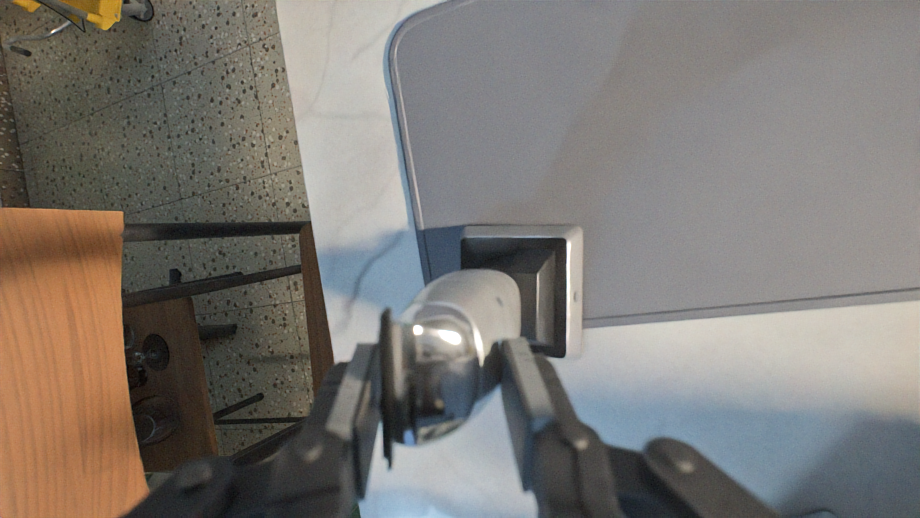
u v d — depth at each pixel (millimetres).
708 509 67
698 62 211
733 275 212
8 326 381
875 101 188
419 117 266
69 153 1565
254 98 1245
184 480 70
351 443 88
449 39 255
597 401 241
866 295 194
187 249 1385
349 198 290
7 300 379
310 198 301
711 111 211
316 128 295
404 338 99
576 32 230
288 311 1255
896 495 197
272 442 620
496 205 252
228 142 1292
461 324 105
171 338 784
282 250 1248
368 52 277
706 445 223
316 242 302
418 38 262
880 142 189
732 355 216
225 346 1355
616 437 239
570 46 232
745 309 211
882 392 196
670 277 222
